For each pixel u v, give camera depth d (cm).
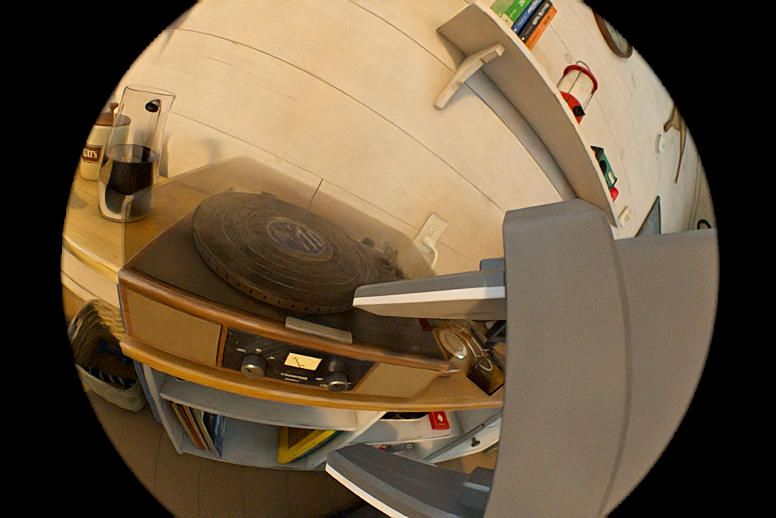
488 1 33.1
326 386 27.1
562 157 57.1
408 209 61.4
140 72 22.5
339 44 36.1
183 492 30.0
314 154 48.2
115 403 32.3
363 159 51.5
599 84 49.0
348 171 52.2
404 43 38.5
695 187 113.0
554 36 39.2
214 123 38.0
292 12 29.2
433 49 40.2
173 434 32.0
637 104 54.4
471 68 38.8
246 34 29.2
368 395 32.7
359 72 40.5
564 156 55.7
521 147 58.3
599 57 42.7
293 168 48.6
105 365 37.6
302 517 44.4
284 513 42.9
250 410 33.0
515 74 37.8
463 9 26.6
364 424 40.9
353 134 47.9
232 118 38.8
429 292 6.9
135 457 26.6
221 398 31.4
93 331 37.1
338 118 45.2
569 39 39.5
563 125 43.0
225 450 45.7
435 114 49.1
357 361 25.6
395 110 46.8
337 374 25.4
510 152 58.5
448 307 7.2
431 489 5.2
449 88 43.6
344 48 36.8
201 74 30.8
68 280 35.1
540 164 62.7
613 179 56.8
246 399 34.2
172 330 17.2
